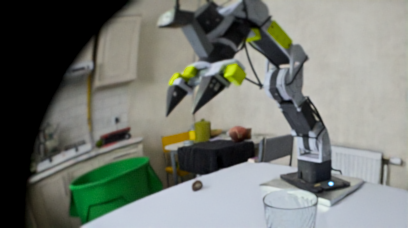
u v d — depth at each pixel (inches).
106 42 45.75
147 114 83.39
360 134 67.61
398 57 52.31
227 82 13.14
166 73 83.06
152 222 21.04
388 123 61.87
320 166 27.38
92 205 41.18
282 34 16.61
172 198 26.54
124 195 45.42
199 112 101.49
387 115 61.12
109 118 68.80
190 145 75.31
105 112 66.24
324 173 28.12
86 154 51.68
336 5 53.18
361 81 60.96
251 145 75.05
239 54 78.30
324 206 24.48
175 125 97.25
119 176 42.71
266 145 62.67
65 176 47.47
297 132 25.59
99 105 62.67
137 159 59.13
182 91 14.36
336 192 26.26
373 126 64.58
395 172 66.07
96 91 58.32
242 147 72.19
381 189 29.43
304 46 64.83
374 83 59.25
